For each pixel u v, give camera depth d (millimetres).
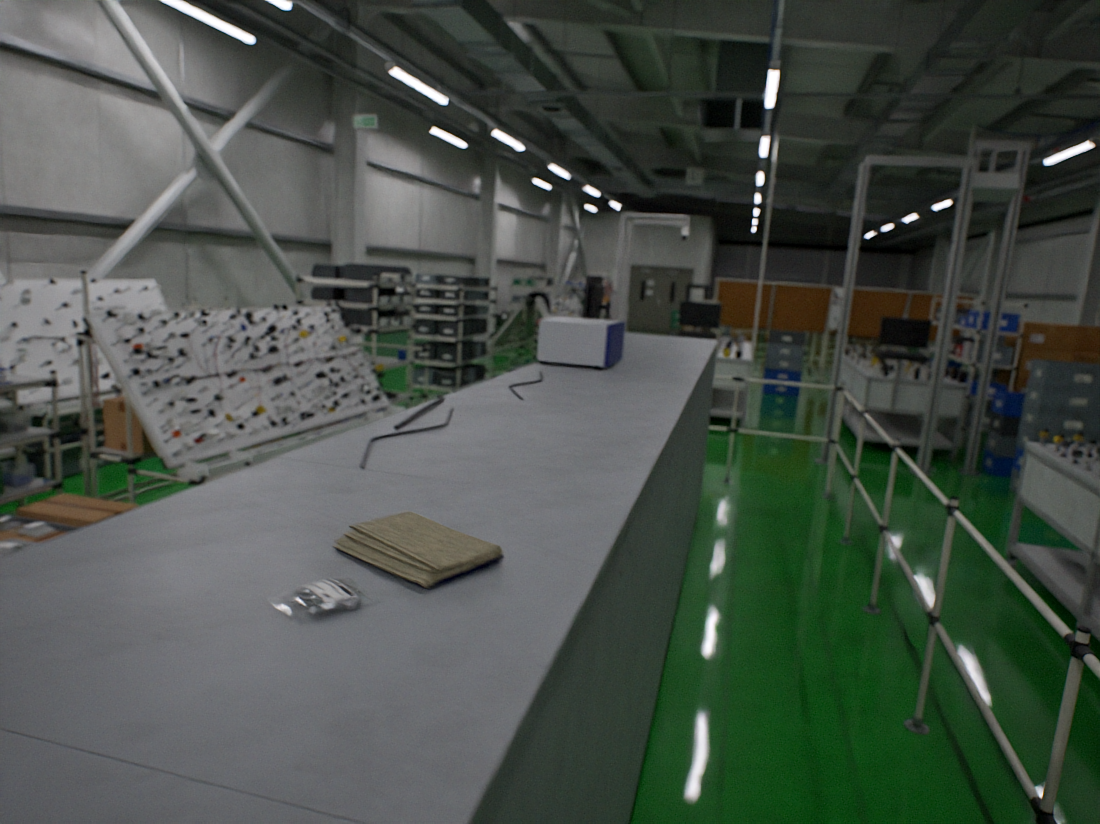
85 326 4308
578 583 1091
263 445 4950
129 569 1039
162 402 4393
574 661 1043
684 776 2784
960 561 5261
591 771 1341
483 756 691
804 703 3328
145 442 4449
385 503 1394
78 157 6777
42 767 638
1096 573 3994
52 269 6644
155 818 590
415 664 841
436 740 709
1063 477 4467
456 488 1518
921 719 3174
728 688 3410
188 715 723
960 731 3191
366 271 6607
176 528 1202
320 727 717
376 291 6547
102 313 4344
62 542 1116
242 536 1187
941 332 7507
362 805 619
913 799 2740
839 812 2646
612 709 1562
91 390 4385
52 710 717
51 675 774
